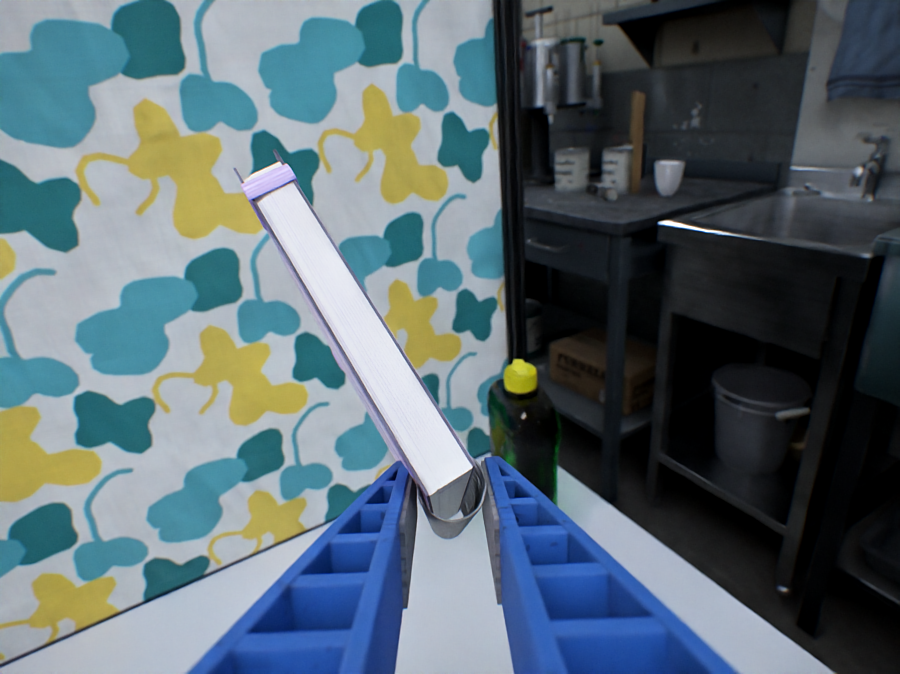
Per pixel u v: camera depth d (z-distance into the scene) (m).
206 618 0.547
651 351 1.773
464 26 0.553
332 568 0.098
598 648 0.068
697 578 0.544
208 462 0.558
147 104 0.438
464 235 0.631
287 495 0.618
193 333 0.511
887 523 1.166
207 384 0.532
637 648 0.068
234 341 0.533
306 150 0.512
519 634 0.079
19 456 0.469
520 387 0.527
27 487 0.480
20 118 0.401
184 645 0.521
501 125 0.603
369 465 0.664
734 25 1.590
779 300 1.127
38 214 0.424
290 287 0.545
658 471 1.597
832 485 1.096
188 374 0.520
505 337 0.713
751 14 1.543
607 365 1.506
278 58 0.476
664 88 1.838
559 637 0.067
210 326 0.517
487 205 0.634
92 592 0.538
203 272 0.499
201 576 0.594
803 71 1.469
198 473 0.556
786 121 1.540
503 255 0.668
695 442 1.601
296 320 0.559
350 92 0.516
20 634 0.516
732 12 1.585
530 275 2.622
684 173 1.836
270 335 0.550
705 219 1.356
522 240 0.652
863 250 0.997
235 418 0.558
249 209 0.502
